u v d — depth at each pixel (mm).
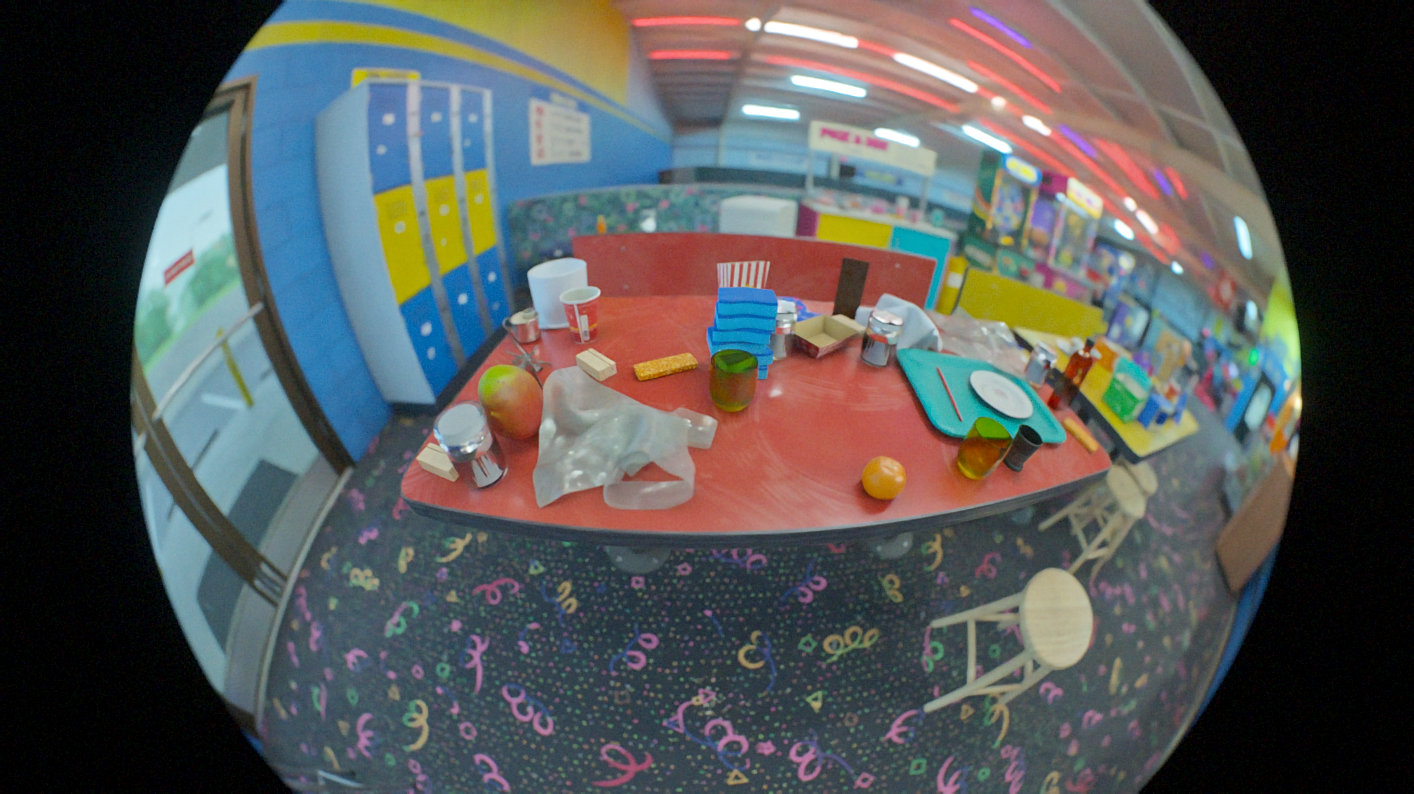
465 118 1276
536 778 438
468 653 709
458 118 1218
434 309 1456
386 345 1267
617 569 1054
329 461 1021
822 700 710
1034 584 535
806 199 2748
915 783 420
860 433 559
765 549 1146
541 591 948
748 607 971
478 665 687
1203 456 1158
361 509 1012
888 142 2362
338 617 588
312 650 404
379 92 595
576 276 781
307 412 888
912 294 1367
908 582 1009
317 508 880
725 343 622
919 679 715
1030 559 988
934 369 735
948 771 418
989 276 1292
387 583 799
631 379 656
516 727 559
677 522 417
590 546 1114
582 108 3931
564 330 813
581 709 657
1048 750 303
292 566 608
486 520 393
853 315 920
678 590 1011
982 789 308
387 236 1004
